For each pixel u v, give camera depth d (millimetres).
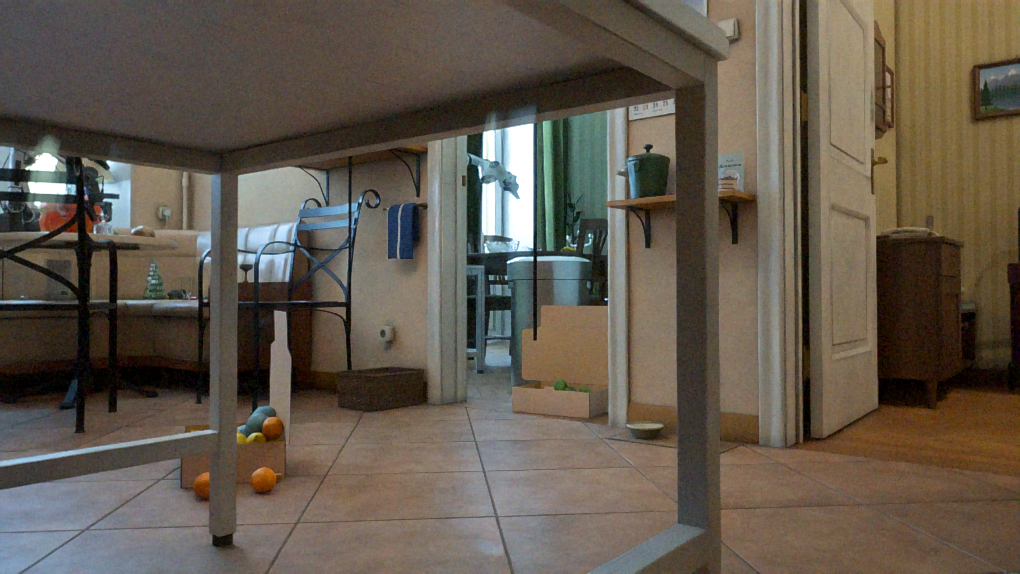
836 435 2534
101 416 2962
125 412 3063
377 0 686
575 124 7874
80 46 811
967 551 1384
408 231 3336
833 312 2586
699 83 826
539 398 3006
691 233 836
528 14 623
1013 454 2228
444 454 2240
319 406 3221
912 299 3160
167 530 1516
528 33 773
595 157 7712
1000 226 3884
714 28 836
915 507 1671
